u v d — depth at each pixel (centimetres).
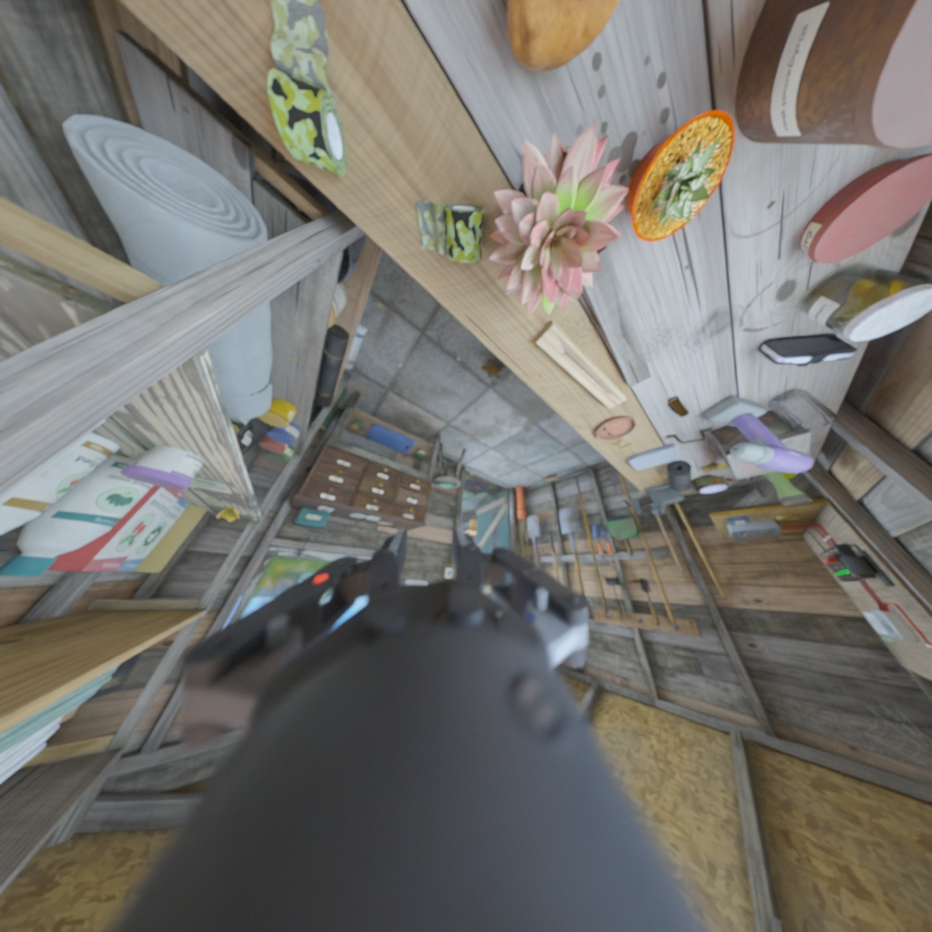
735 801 95.6
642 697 152.1
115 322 16.5
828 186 26.7
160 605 71.4
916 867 71.9
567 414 64.2
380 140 25.2
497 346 46.8
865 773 94.0
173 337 18.6
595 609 192.1
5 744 24.1
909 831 79.3
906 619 75.8
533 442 217.6
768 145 24.5
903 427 50.8
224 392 54.1
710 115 19.8
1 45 21.9
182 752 85.5
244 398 58.0
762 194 27.5
